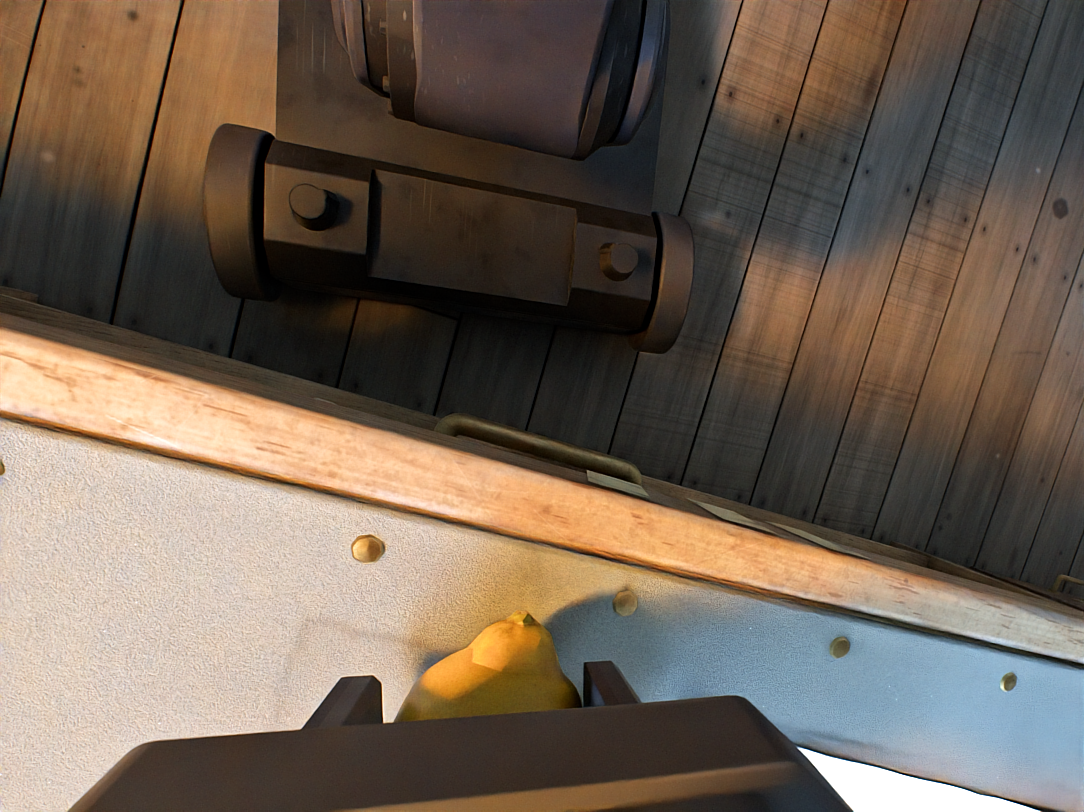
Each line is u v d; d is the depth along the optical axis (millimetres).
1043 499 1427
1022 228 1276
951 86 1170
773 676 210
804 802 91
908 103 1151
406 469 165
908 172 1176
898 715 229
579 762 89
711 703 109
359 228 744
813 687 215
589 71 383
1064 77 1241
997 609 236
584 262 828
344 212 736
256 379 820
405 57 369
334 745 91
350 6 358
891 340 1231
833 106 1109
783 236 1126
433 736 95
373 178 757
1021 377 1344
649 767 89
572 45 368
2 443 137
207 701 160
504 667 148
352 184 734
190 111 842
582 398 1073
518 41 363
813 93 1094
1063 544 1472
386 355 970
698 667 200
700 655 200
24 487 140
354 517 162
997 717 245
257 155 727
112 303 855
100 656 151
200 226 869
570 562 182
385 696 173
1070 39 1229
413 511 171
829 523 1265
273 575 159
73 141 811
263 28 849
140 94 823
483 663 150
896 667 225
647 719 102
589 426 1085
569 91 393
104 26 799
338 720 126
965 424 1322
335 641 166
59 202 819
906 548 1270
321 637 165
